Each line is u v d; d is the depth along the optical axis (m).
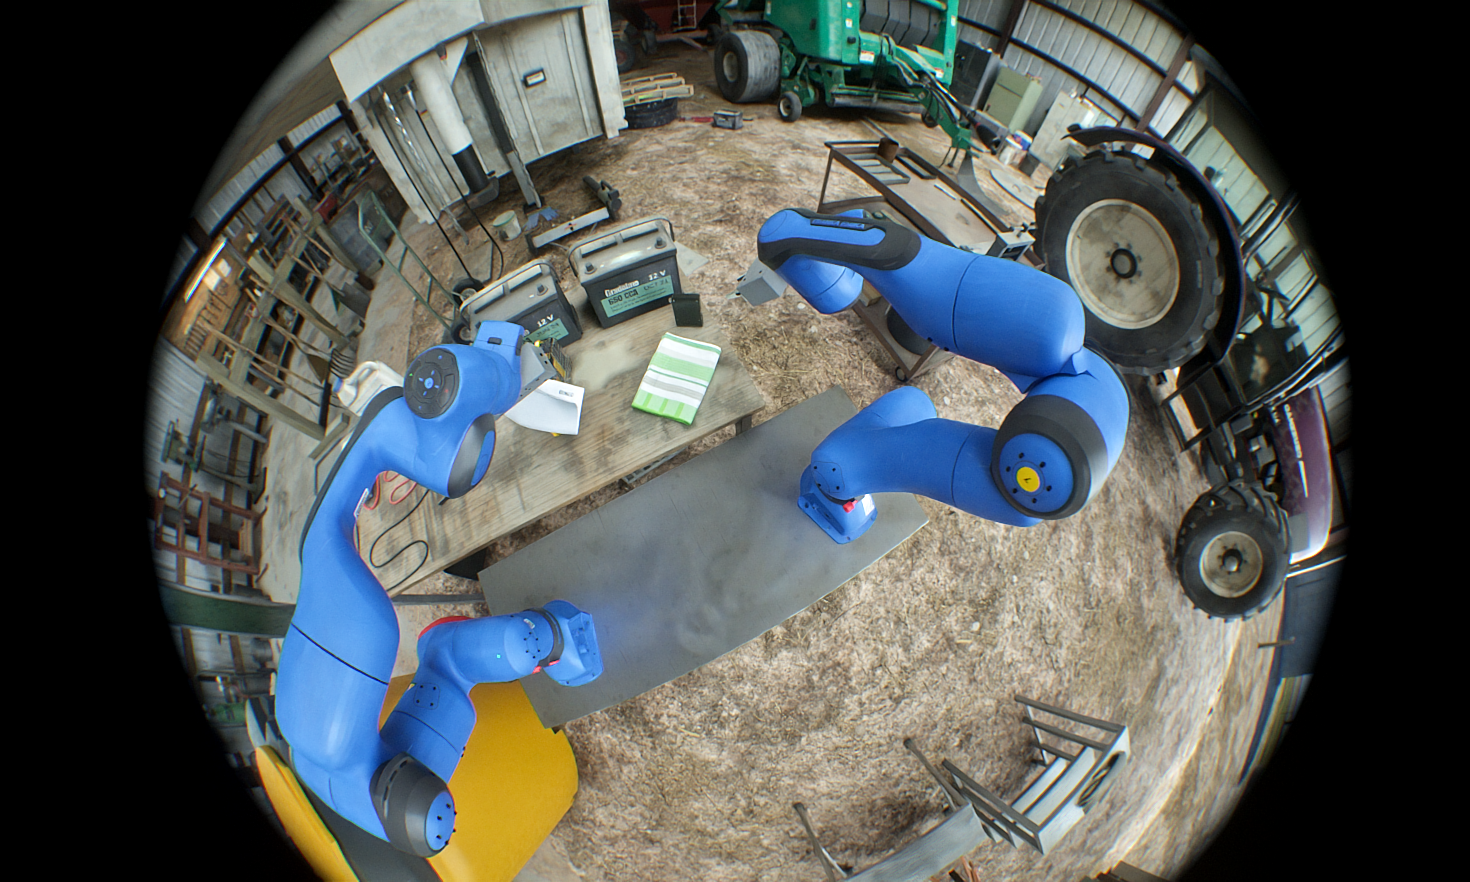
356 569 0.159
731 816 1.022
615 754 1.109
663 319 0.932
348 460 0.203
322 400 1.503
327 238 1.355
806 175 2.508
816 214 0.365
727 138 2.769
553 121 1.751
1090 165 1.016
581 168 2.547
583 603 0.738
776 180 2.444
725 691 1.252
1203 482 1.711
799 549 0.808
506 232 2.055
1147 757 0.805
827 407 0.938
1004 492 0.243
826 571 0.792
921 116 3.474
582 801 0.988
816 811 1.037
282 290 0.866
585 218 2.039
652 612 0.743
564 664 0.607
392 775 0.095
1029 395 0.234
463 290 1.712
